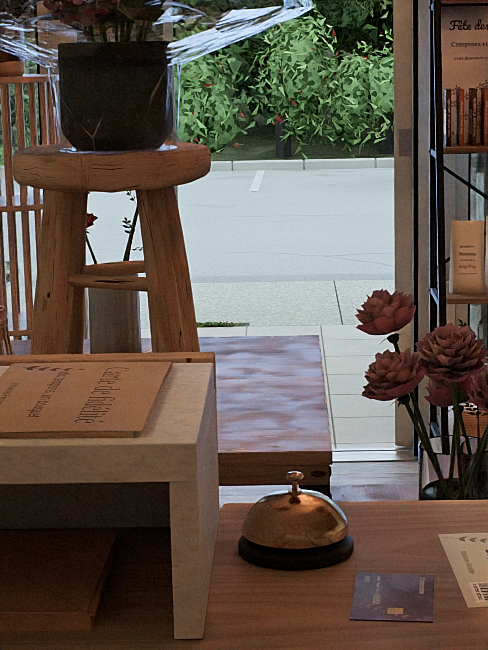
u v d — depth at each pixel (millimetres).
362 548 1123
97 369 1118
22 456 936
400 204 4711
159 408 1019
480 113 4271
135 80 2089
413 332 4780
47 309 2140
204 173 2166
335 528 1092
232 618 995
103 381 1079
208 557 1043
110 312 2600
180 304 2291
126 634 973
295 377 2523
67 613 980
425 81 4536
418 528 1165
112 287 2148
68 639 967
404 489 2770
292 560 1078
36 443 939
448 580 1054
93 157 2054
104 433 947
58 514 1183
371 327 2252
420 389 4715
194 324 2310
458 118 4172
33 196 4029
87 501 1180
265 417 2268
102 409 1000
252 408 2323
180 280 2280
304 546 1080
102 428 953
